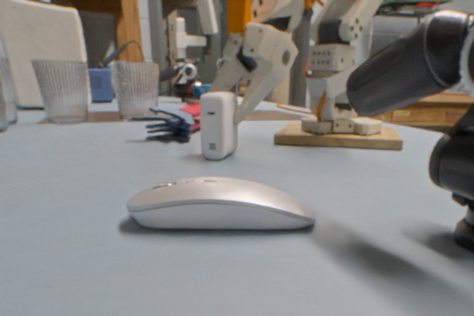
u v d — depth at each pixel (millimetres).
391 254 230
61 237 242
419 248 239
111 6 2415
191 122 579
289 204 259
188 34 7407
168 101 1497
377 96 240
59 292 182
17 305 171
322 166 452
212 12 1574
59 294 180
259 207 245
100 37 2509
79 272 200
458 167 239
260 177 398
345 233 259
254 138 643
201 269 207
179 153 508
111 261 213
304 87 2974
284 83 4384
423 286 195
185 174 402
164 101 1494
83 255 219
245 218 252
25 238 240
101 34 2504
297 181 386
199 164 448
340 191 355
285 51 467
